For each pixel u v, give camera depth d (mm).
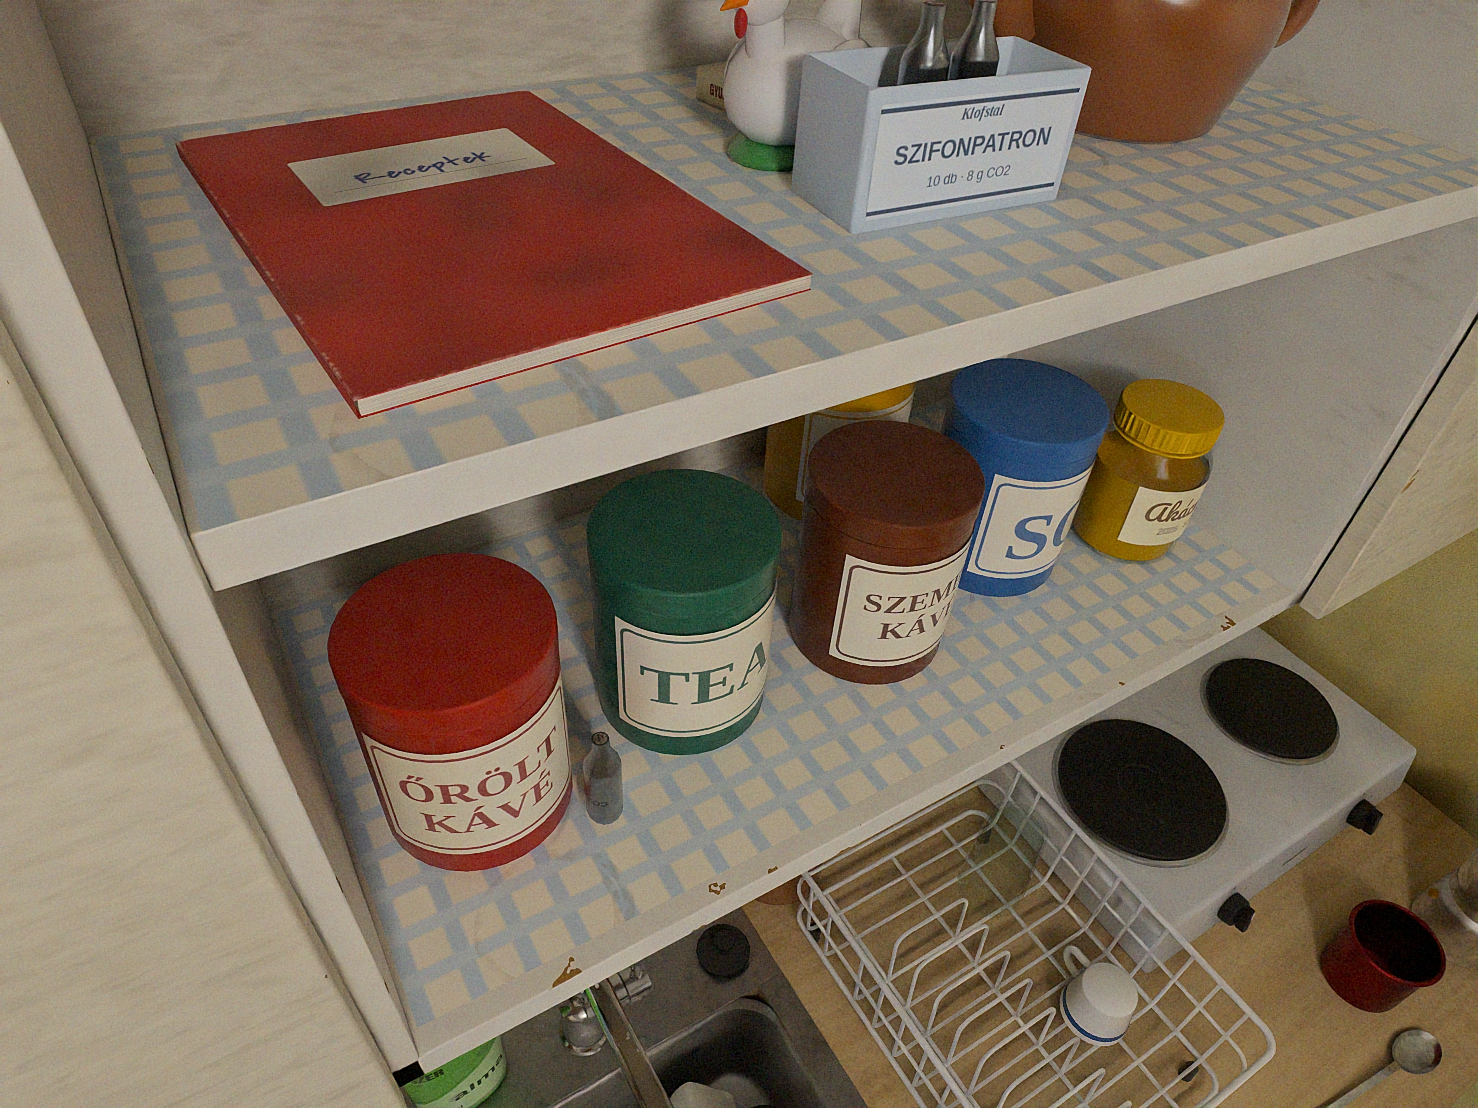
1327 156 447
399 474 227
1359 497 576
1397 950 963
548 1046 875
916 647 528
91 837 206
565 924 429
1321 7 500
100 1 353
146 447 186
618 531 447
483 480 241
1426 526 631
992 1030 889
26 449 152
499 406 251
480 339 264
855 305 304
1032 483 540
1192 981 958
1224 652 1201
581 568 602
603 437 253
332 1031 304
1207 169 421
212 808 219
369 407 243
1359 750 1096
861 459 500
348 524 228
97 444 174
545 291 287
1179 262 345
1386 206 402
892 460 501
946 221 359
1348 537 593
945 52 333
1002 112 341
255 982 268
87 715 187
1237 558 647
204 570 215
